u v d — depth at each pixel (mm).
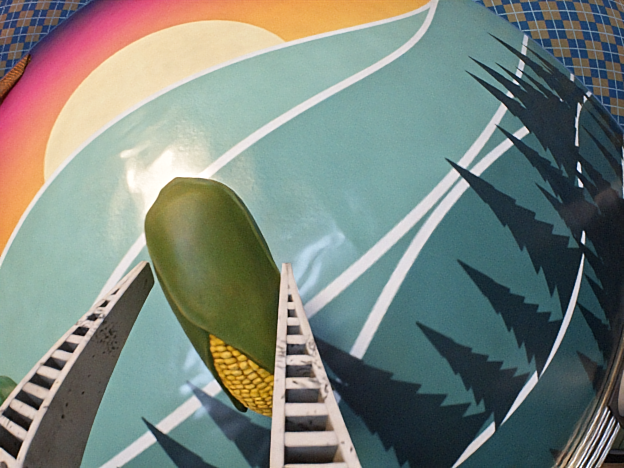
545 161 273
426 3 375
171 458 173
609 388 177
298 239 233
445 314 216
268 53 305
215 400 192
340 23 332
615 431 145
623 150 307
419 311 217
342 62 302
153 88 286
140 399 188
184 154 256
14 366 181
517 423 184
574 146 288
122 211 237
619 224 253
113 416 180
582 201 259
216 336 115
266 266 133
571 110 315
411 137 269
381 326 213
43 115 281
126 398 187
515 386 196
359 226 238
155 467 169
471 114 286
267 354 123
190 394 192
